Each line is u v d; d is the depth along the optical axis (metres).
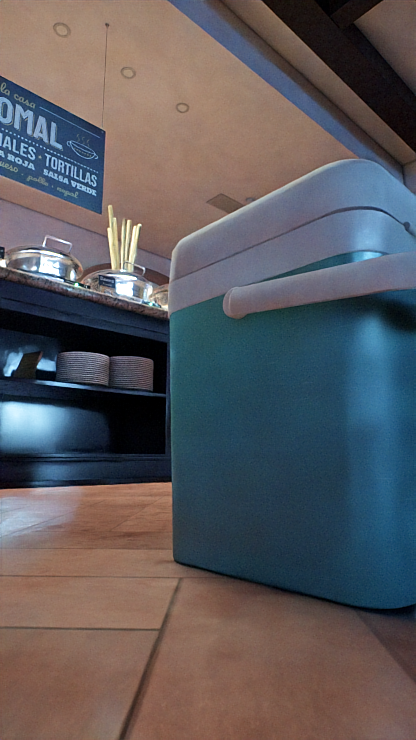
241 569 0.396
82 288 2.299
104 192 6.307
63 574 0.413
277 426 0.385
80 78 4.413
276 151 5.458
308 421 0.363
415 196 0.426
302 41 4.536
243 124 5.017
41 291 2.196
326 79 4.991
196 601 0.336
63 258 2.435
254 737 0.173
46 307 2.208
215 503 0.427
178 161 5.645
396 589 0.319
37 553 0.504
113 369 2.571
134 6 3.708
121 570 0.428
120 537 0.606
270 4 3.902
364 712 0.190
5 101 3.159
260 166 5.739
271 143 5.319
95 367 2.382
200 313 0.471
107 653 0.246
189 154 5.514
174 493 0.472
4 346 2.527
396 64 4.799
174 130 5.111
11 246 6.469
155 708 0.192
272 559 0.374
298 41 4.536
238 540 0.402
